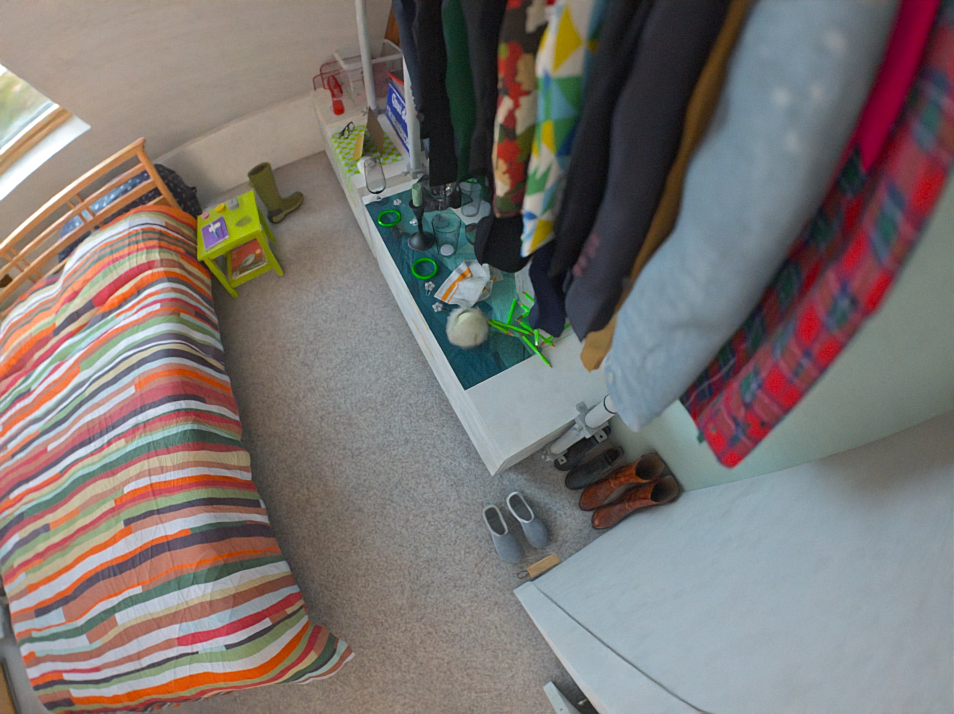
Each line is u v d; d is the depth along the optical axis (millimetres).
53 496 635
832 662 187
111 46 616
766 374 236
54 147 804
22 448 654
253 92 1581
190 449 867
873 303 133
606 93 212
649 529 1058
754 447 283
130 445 805
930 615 129
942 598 130
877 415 469
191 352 1067
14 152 635
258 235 1471
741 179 164
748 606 388
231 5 865
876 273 125
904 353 392
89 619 491
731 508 773
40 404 757
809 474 608
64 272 920
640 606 611
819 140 123
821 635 233
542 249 511
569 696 1026
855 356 490
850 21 71
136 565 643
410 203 1050
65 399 804
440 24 372
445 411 1535
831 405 569
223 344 1546
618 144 233
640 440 1333
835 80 94
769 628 312
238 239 1400
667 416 1124
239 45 1137
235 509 906
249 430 1383
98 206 1088
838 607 250
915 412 388
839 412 553
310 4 1120
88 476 714
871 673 137
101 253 972
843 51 83
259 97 1665
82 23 415
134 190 1101
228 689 575
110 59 668
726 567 539
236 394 1446
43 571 493
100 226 1076
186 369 1008
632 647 479
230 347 1544
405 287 1180
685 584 584
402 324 1701
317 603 1110
